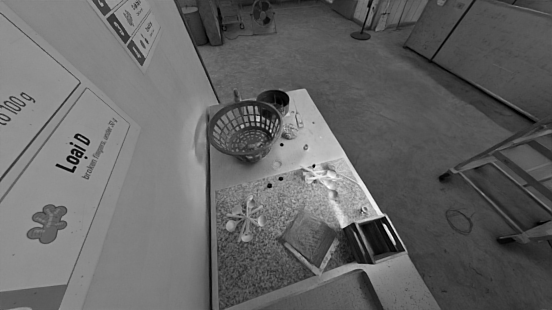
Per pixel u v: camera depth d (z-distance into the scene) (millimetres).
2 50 202
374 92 2516
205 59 3223
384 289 510
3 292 162
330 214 643
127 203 325
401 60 3100
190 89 858
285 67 3000
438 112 2230
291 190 704
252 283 521
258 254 568
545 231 1089
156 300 337
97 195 271
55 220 212
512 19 2040
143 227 349
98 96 317
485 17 2251
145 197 375
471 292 1137
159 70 580
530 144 1306
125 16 460
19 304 169
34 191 200
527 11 1921
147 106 463
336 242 584
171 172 502
